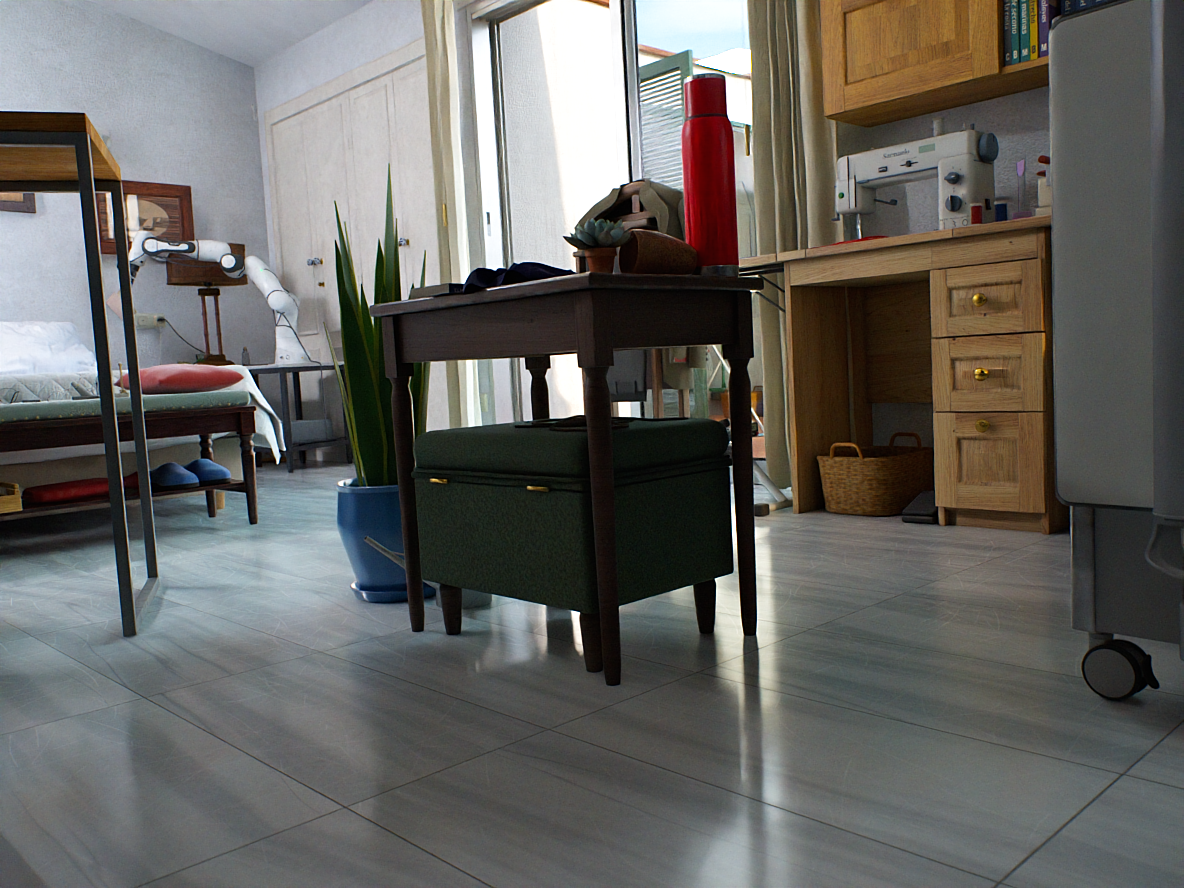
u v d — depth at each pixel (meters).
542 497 1.554
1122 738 1.188
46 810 1.153
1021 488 2.464
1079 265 1.191
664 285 1.499
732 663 1.562
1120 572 1.288
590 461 1.459
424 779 1.181
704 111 1.613
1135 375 1.155
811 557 2.332
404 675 1.593
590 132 5.136
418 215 4.945
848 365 3.130
